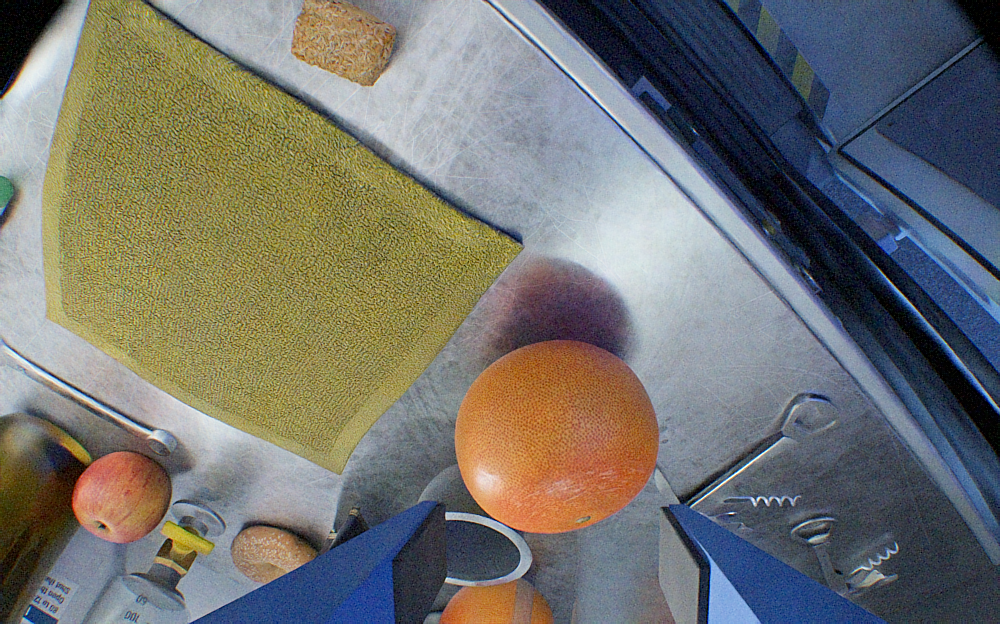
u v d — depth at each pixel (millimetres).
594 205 222
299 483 379
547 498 206
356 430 325
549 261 241
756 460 303
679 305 249
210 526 427
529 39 184
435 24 182
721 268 234
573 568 416
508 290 253
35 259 269
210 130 210
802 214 912
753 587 66
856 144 961
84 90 199
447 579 332
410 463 349
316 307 267
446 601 479
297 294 263
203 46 187
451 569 335
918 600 412
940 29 842
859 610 57
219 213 237
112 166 224
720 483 320
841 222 815
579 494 206
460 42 185
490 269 240
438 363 289
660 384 282
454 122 205
